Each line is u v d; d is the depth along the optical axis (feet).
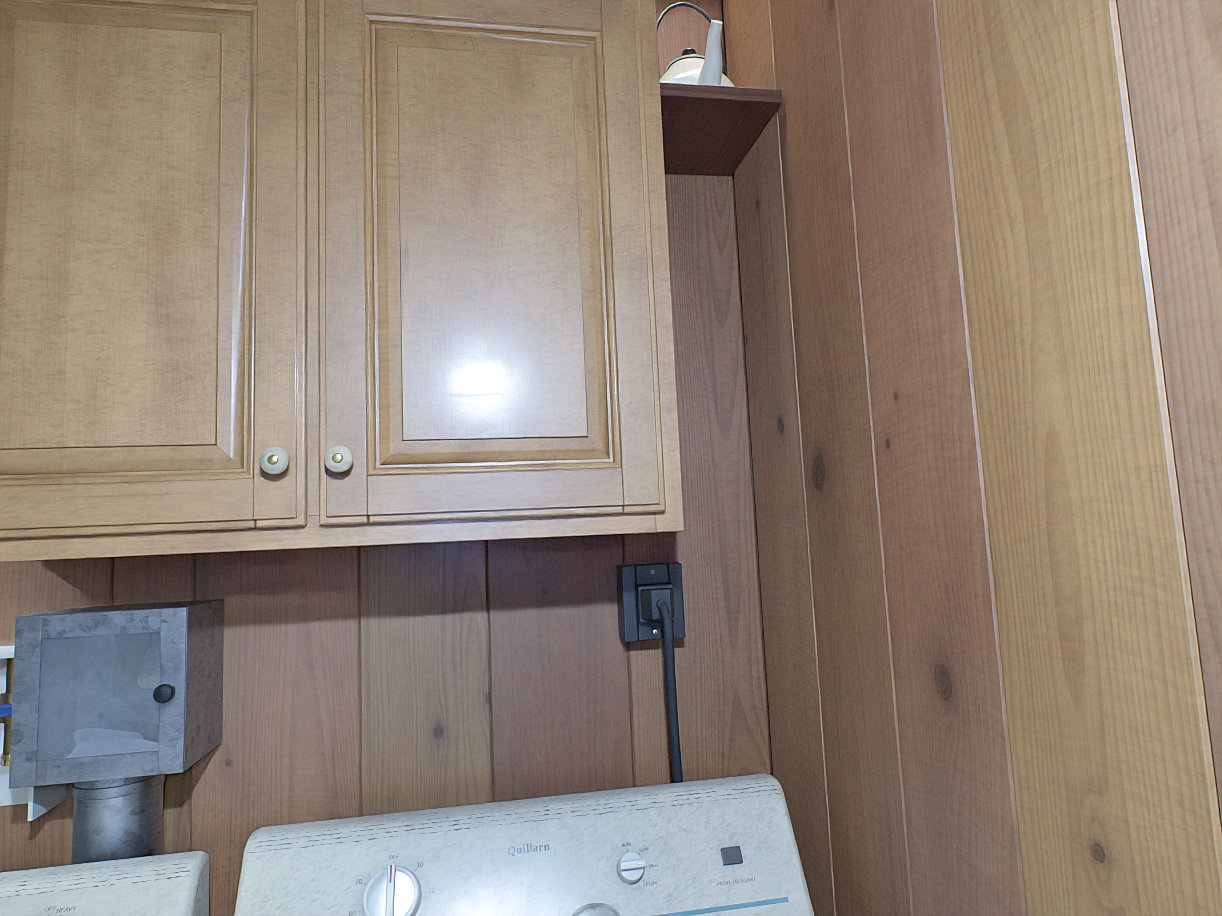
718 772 4.140
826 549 3.469
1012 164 2.217
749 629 4.264
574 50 3.369
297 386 2.993
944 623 2.598
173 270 2.948
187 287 2.950
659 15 4.612
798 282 3.695
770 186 4.012
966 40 2.407
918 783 2.778
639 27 3.438
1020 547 2.223
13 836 3.530
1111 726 1.917
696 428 4.347
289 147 3.079
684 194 4.503
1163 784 1.774
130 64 3.010
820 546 3.529
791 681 3.901
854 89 3.113
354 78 3.159
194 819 3.668
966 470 2.461
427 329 3.095
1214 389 1.630
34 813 3.315
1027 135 2.154
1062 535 2.062
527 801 3.353
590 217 3.293
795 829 3.897
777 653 4.076
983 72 2.331
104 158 2.952
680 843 3.262
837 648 3.386
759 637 4.269
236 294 2.999
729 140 4.139
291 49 3.127
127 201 2.948
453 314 3.121
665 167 4.411
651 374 3.237
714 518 4.303
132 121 2.986
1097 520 1.944
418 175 3.163
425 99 3.207
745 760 4.174
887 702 2.979
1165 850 1.773
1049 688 2.124
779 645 4.046
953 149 2.485
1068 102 2.004
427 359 3.081
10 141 2.899
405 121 3.180
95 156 2.947
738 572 4.291
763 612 4.263
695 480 4.310
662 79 4.024
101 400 2.849
